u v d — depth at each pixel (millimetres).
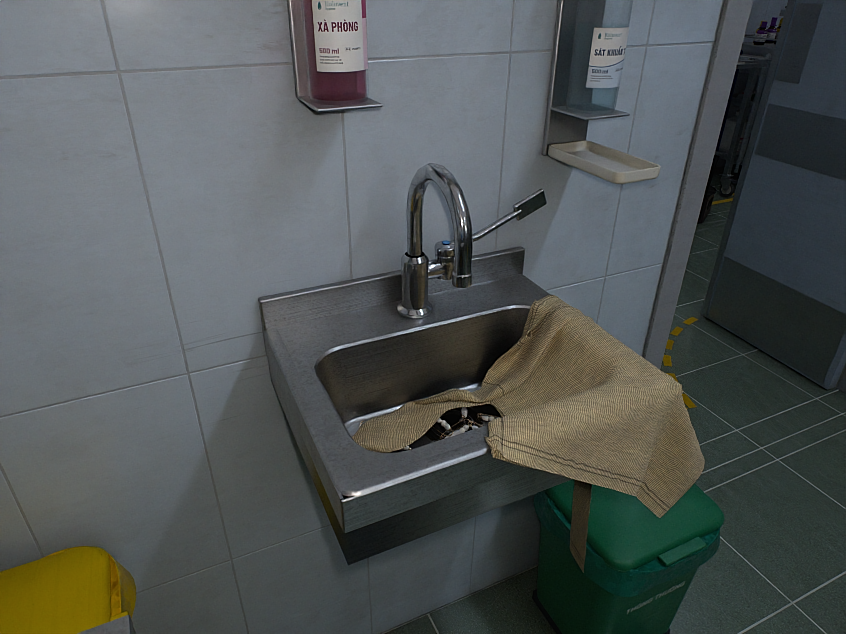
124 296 752
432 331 864
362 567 1202
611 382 733
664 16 910
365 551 624
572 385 811
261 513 1019
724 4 945
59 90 626
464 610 1388
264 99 717
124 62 639
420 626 1353
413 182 776
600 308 1155
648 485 801
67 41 610
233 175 742
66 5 597
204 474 931
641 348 1271
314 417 676
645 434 726
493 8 788
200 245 764
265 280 825
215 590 1055
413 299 865
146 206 715
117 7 615
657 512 808
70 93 631
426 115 817
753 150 2216
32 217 669
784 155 2107
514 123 882
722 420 1988
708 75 997
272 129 737
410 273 845
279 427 952
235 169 740
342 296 873
